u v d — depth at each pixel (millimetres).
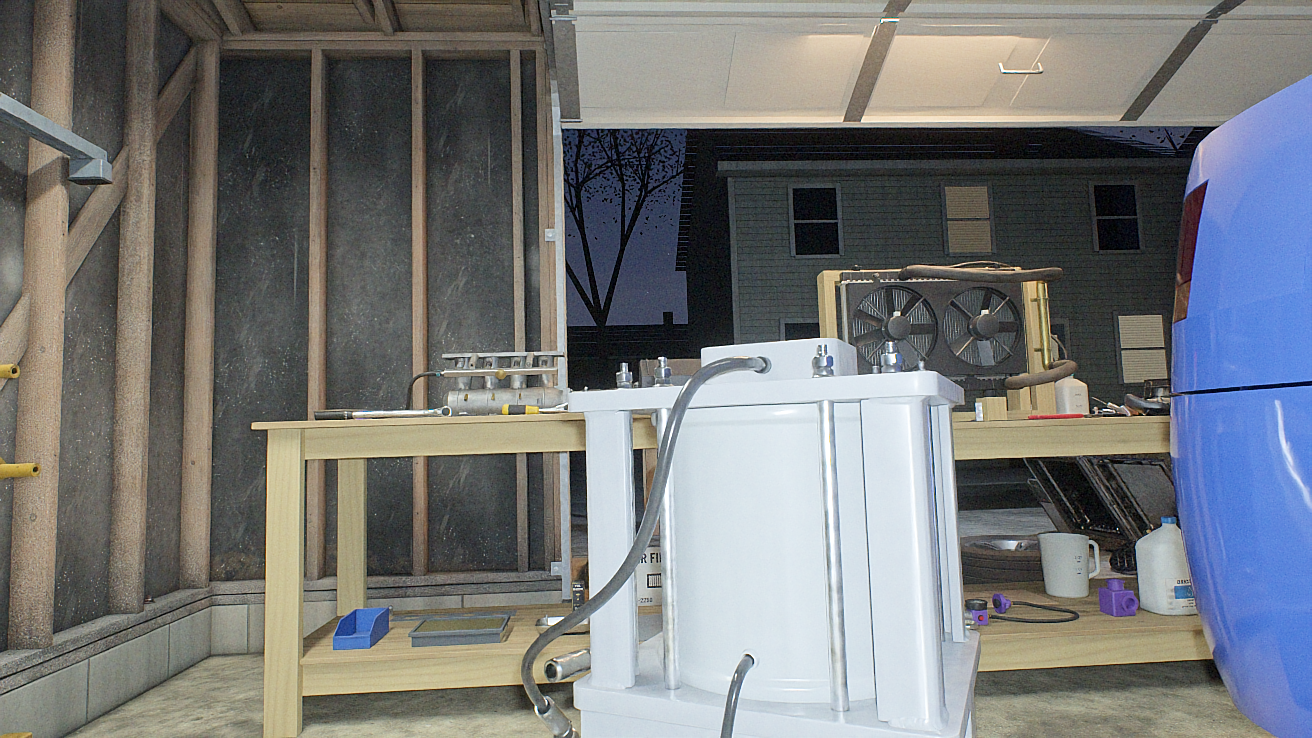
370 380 3089
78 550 2301
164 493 2751
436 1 3152
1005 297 2677
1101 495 4280
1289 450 773
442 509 3063
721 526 885
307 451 2158
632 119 3121
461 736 2022
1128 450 2211
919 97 3111
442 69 3226
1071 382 2796
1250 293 821
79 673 2168
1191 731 1906
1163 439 2221
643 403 892
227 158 3135
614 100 3038
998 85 3083
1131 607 2256
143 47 2598
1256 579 825
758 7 2663
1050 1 2717
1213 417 877
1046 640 2145
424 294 3081
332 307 3107
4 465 1513
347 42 3120
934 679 755
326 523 3029
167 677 2598
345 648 2176
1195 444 916
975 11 2715
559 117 3083
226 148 3139
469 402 2540
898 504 776
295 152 3154
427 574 2978
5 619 2019
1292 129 812
